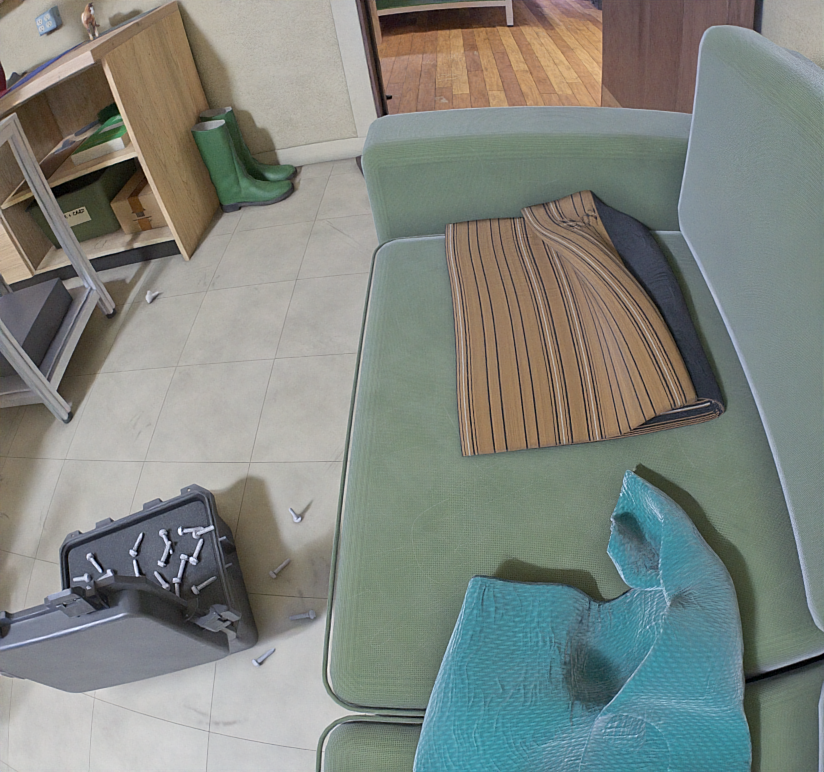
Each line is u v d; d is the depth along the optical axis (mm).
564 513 556
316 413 1239
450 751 380
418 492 593
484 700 397
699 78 573
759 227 509
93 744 768
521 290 748
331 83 1724
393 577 535
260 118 1829
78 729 786
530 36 2931
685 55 955
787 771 327
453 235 852
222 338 1436
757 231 516
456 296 763
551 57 2612
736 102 491
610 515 547
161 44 1339
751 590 465
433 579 529
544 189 817
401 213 868
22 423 1349
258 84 1708
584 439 598
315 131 1889
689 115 793
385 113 1905
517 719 375
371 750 426
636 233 744
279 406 1264
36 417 1355
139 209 1592
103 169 1776
